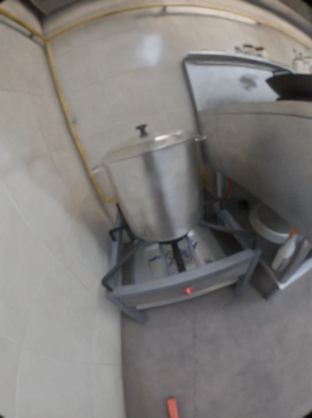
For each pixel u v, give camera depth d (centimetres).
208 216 114.8
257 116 31.0
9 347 10.7
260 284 59.7
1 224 22.9
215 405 17.8
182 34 43.7
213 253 74.1
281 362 22.1
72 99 60.3
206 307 61.3
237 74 54.8
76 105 62.7
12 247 24.7
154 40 46.2
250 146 40.4
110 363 38.0
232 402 16.3
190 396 25.2
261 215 70.8
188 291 43.4
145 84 62.0
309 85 16.9
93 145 77.1
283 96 32.8
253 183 45.7
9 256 23.0
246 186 51.0
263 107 26.9
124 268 97.9
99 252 73.2
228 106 42.1
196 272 42.8
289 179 27.9
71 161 67.2
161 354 46.5
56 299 33.0
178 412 18.7
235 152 50.9
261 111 28.4
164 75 59.7
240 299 58.1
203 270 42.6
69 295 39.4
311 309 32.8
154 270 75.9
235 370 29.9
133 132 76.3
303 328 28.5
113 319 59.1
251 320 46.8
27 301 22.9
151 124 75.0
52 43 34.8
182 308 64.8
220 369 33.0
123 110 68.9
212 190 102.3
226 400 18.4
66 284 40.4
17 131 30.4
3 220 23.8
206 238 84.6
